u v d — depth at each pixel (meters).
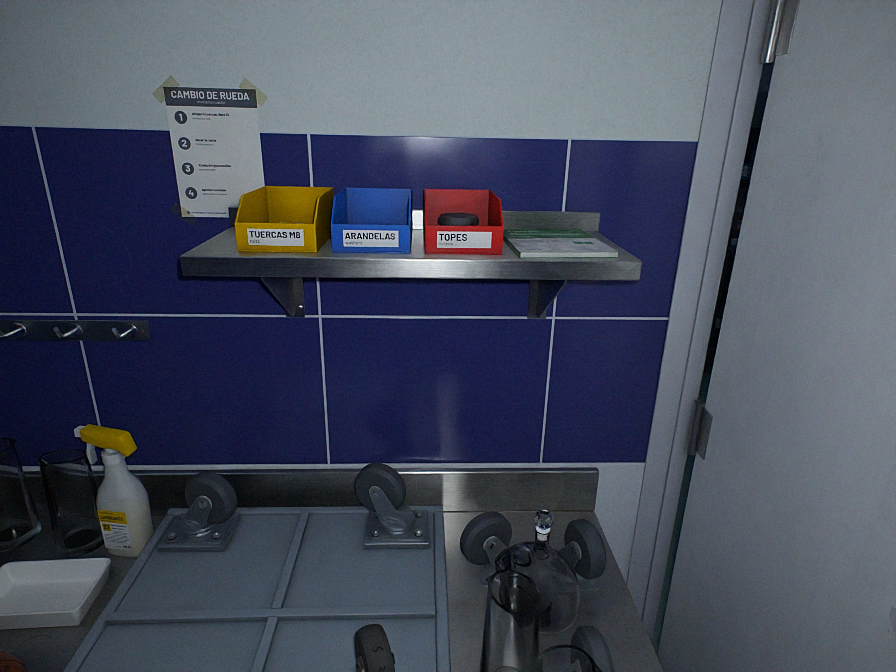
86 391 1.140
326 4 0.922
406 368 1.149
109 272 1.059
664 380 1.173
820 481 0.818
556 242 0.911
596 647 0.750
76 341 1.103
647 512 1.287
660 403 1.192
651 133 1.011
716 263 1.086
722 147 1.017
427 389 1.168
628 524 1.305
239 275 0.825
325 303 1.096
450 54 0.954
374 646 0.716
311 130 0.987
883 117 0.716
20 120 0.965
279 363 1.135
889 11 0.711
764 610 0.954
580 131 1.005
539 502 1.239
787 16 0.915
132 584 0.981
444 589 0.976
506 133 1.001
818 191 0.834
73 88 0.951
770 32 0.937
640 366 1.168
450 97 0.977
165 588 0.973
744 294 1.030
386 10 0.929
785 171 0.915
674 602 1.313
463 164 1.016
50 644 0.918
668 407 1.196
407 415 1.187
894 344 0.690
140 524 1.080
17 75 0.942
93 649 0.862
